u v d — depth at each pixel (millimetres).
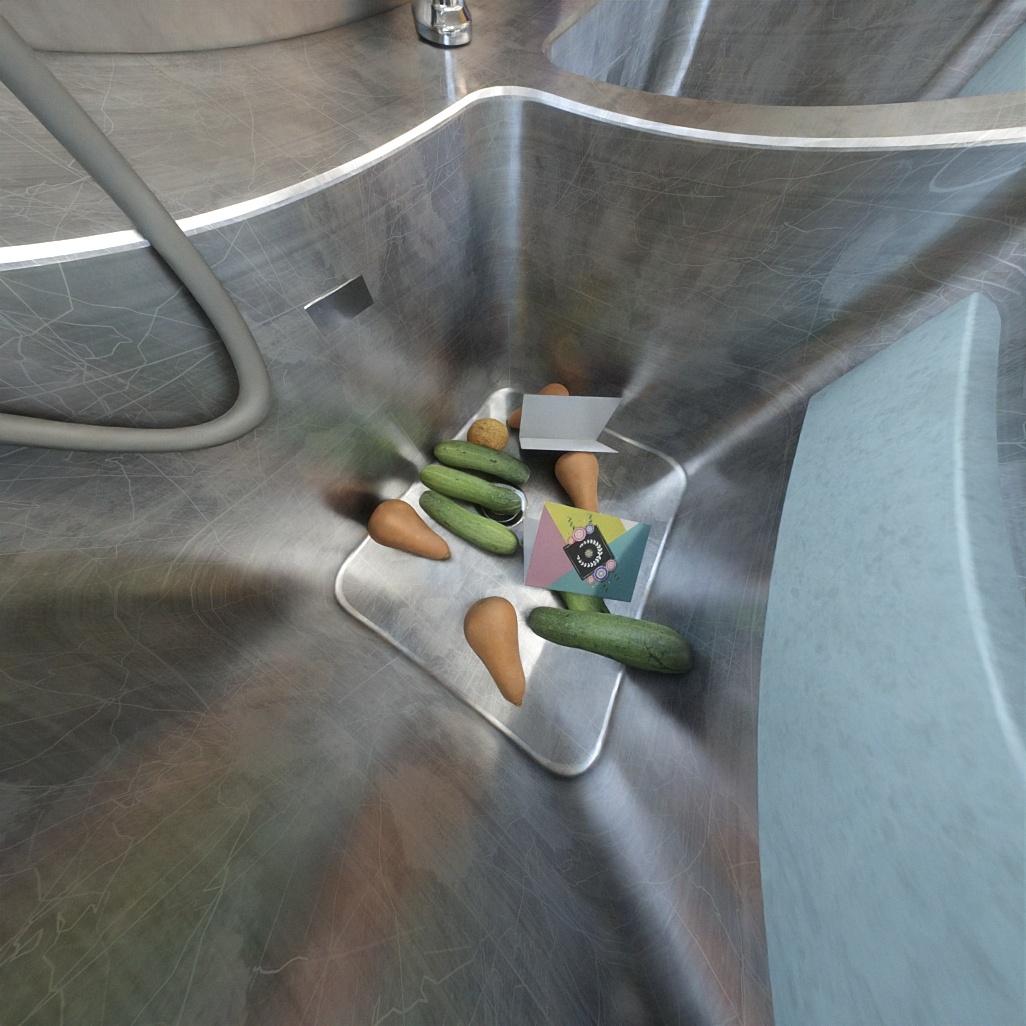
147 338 153
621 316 327
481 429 417
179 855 105
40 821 102
